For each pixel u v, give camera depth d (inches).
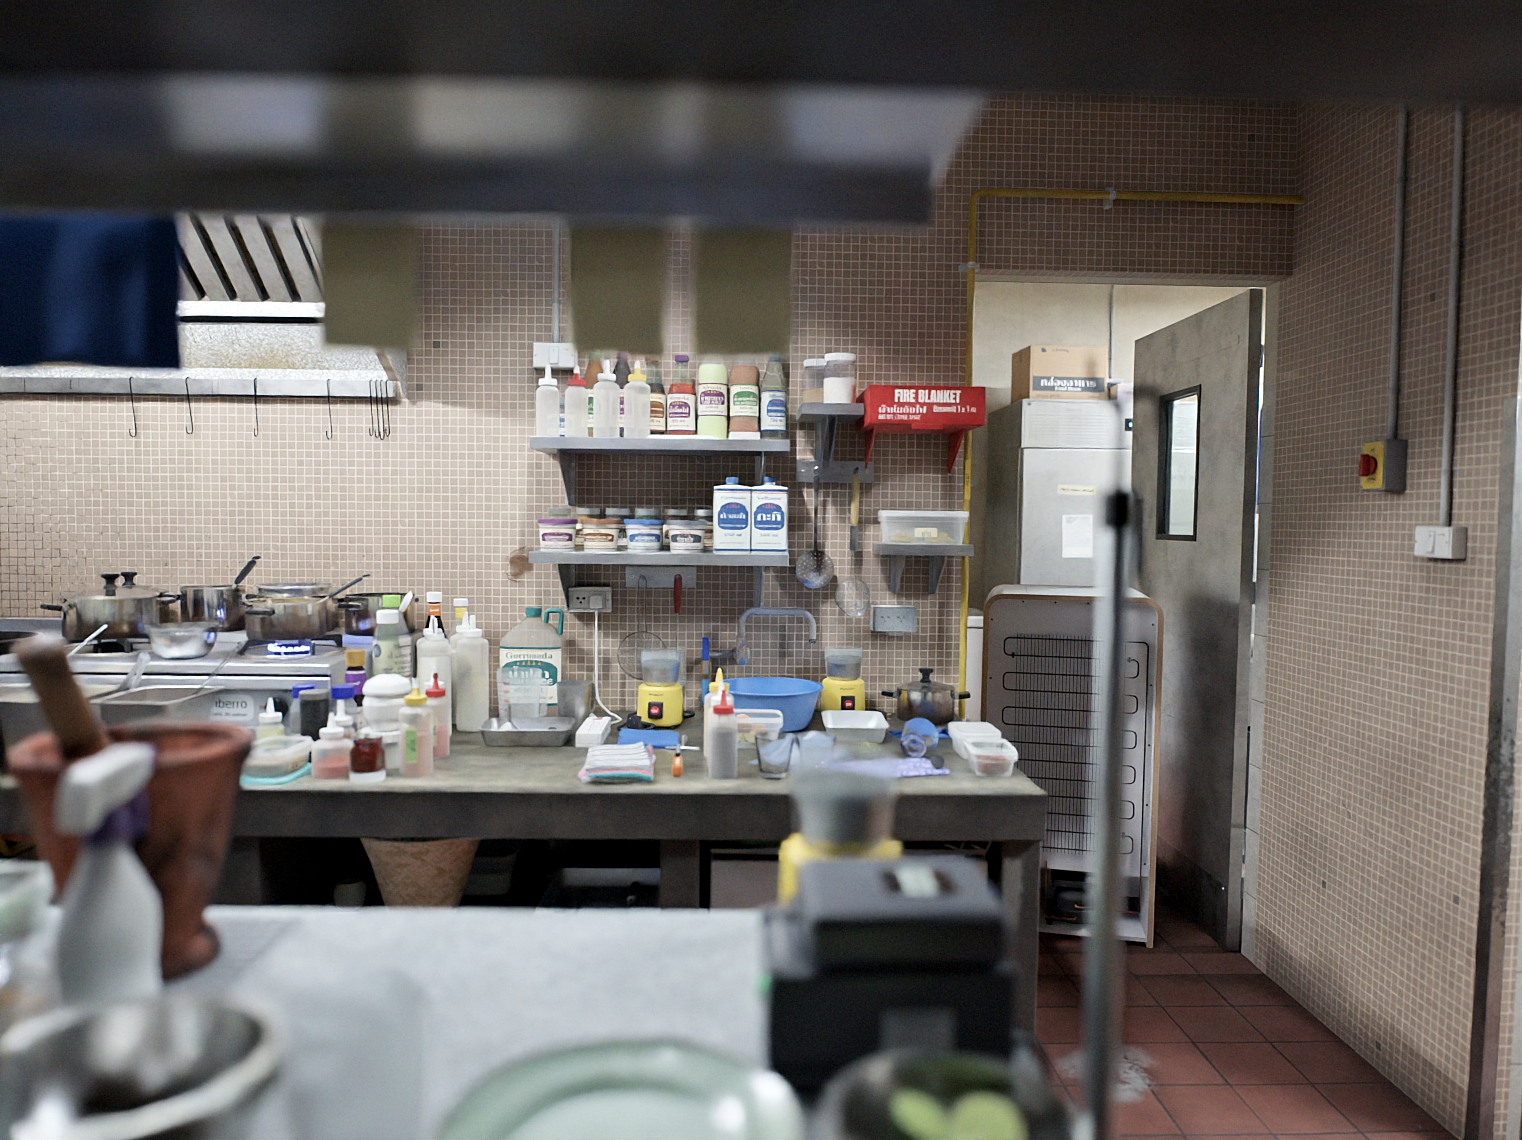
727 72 22.36
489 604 116.05
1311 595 111.99
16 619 113.53
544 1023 34.53
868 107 24.46
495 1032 33.87
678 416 111.41
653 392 111.38
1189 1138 87.86
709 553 107.59
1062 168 115.13
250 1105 24.45
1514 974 84.73
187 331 110.79
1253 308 122.51
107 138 26.87
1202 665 133.92
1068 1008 111.60
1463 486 88.54
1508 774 83.76
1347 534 105.47
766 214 30.35
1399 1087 95.81
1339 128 107.29
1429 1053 91.76
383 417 113.82
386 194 30.05
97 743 35.14
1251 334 122.66
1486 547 85.72
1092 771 128.87
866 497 116.47
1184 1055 101.78
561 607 116.27
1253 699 124.29
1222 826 127.85
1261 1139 87.74
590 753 89.55
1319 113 111.03
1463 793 88.07
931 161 28.08
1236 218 115.88
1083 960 123.99
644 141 26.85
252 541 115.06
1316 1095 94.63
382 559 115.51
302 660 95.39
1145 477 153.25
